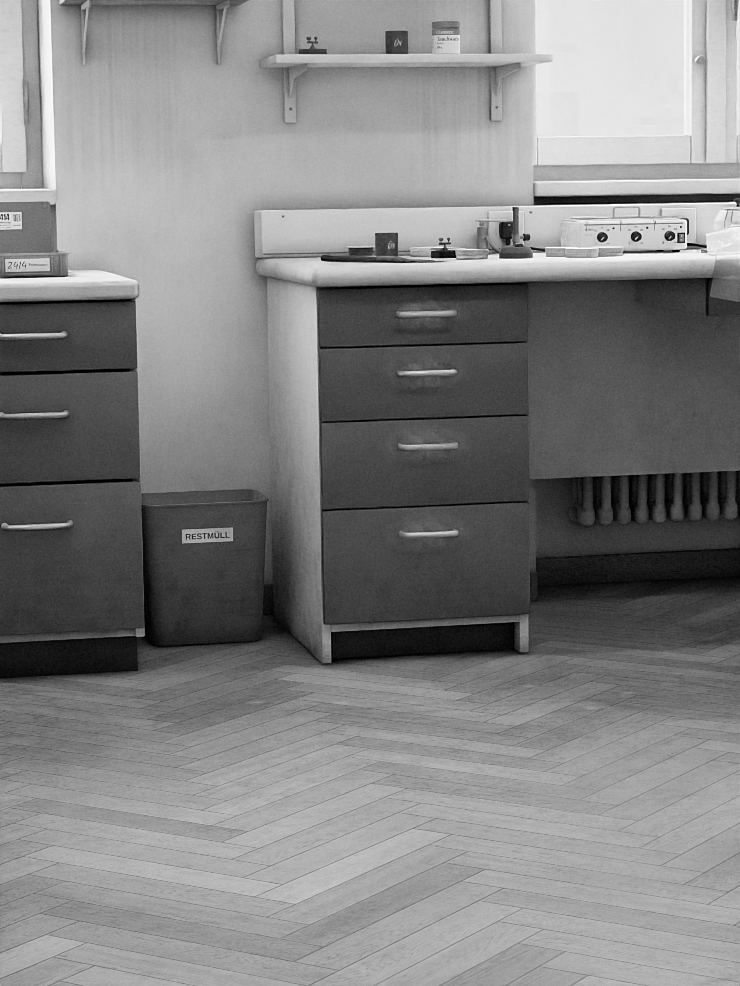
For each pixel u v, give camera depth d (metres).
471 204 5.675
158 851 3.675
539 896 3.416
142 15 5.464
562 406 5.680
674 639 5.300
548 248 5.278
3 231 5.231
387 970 3.105
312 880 3.510
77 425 4.888
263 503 5.296
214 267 5.564
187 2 5.392
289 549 5.389
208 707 4.680
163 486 5.598
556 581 6.018
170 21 5.479
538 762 4.201
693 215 5.663
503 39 5.646
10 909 3.391
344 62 5.342
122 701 4.746
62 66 5.439
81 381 4.880
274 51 5.536
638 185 5.739
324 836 3.745
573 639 5.317
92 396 4.888
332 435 4.997
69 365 4.871
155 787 4.065
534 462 5.681
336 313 4.969
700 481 6.025
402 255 5.541
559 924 3.286
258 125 5.548
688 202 5.996
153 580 5.274
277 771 4.163
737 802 3.913
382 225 5.519
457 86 5.635
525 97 5.673
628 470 5.732
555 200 5.924
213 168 5.537
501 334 5.048
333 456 5.002
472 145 5.659
